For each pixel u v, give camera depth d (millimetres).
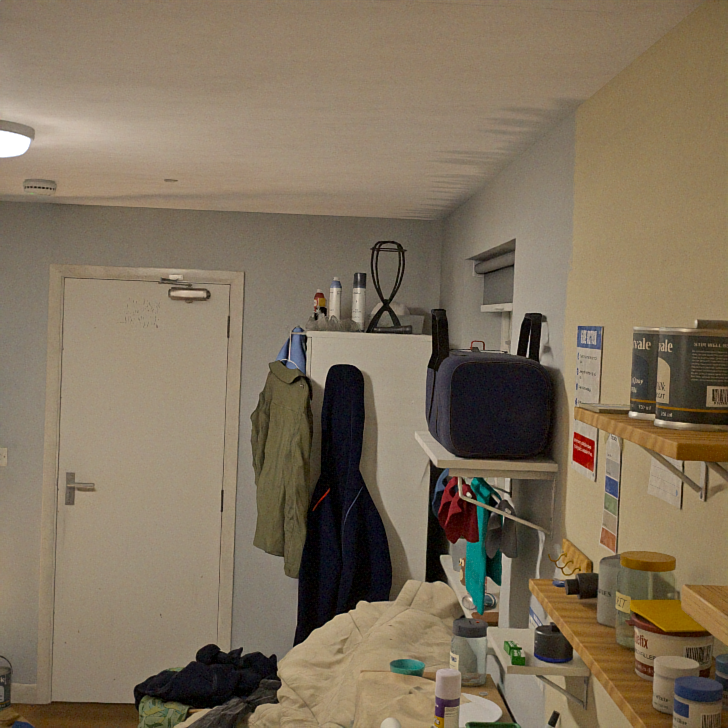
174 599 5378
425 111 2609
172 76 2336
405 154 3291
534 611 2752
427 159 3374
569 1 1685
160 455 5352
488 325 4432
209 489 5365
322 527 4367
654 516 1801
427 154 3274
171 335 5333
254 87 2414
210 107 2669
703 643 1367
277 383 4488
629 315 1997
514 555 2626
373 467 4458
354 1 1731
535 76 2198
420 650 3568
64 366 5322
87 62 2237
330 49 2046
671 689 1261
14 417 5318
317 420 4444
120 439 5343
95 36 2021
